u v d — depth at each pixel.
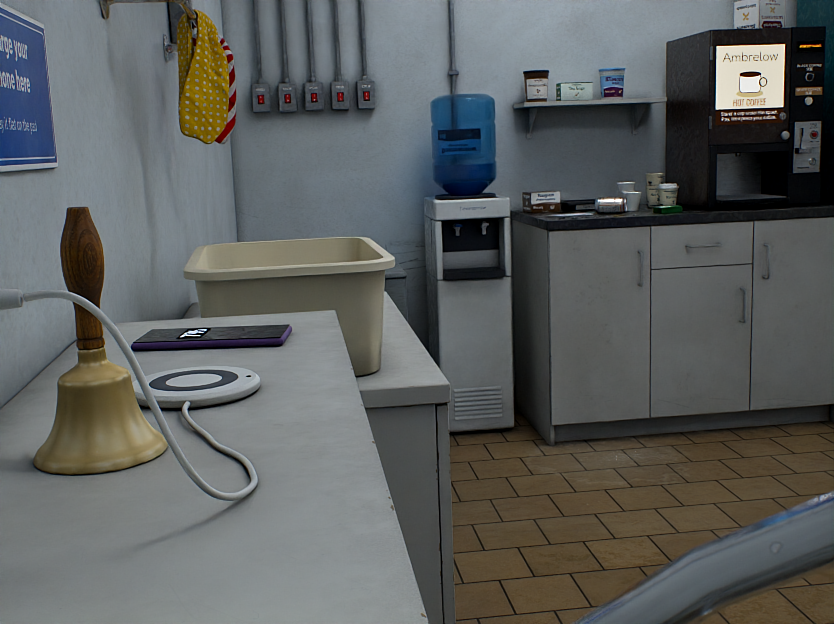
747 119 3.791
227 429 0.667
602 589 2.612
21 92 0.853
